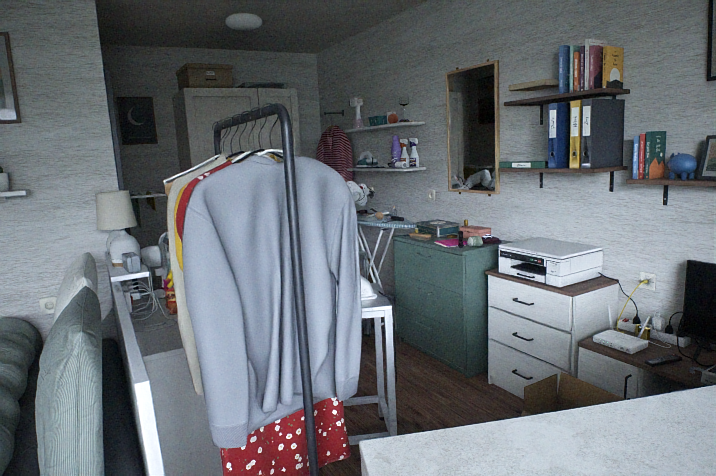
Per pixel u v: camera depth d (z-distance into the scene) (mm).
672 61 2057
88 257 2060
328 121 5006
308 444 1218
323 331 1308
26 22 2129
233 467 1262
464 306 2858
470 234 3145
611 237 2432
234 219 1120
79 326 1049
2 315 2233
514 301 2573
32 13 2135
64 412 1011
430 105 3540
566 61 2356
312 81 5066
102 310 2450
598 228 2489
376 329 2441
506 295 2619
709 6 1883
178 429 1763
